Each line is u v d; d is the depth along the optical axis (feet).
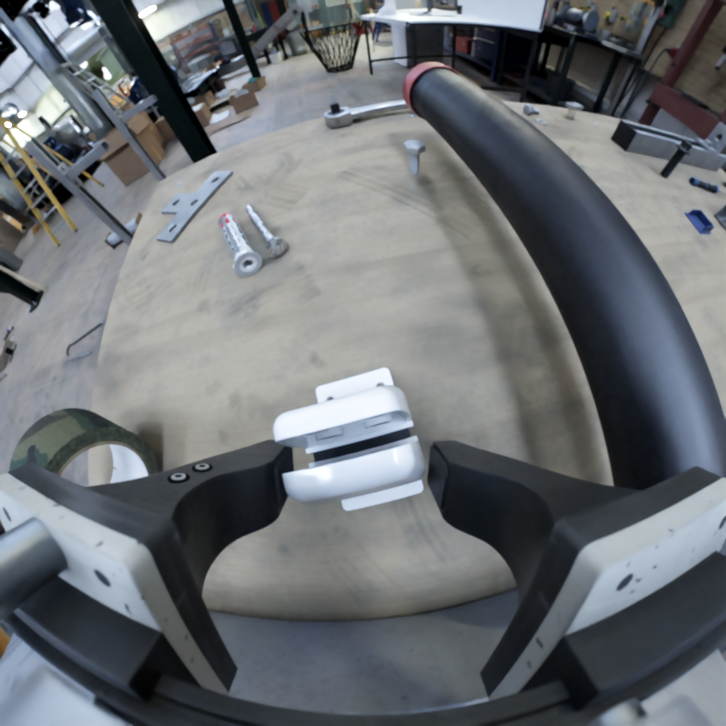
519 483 0.171
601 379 0.288
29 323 6.562
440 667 0.224
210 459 0.229
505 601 0.338
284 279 0.716
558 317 0.551
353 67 9.055
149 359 0.714
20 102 12.515
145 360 0.716
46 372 5.138
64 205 11.401
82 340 5.100
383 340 0.607
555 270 0.349
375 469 0.196
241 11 15.575
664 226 0.574
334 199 0.806
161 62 2.739
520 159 0.362
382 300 0.643
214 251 0.820
